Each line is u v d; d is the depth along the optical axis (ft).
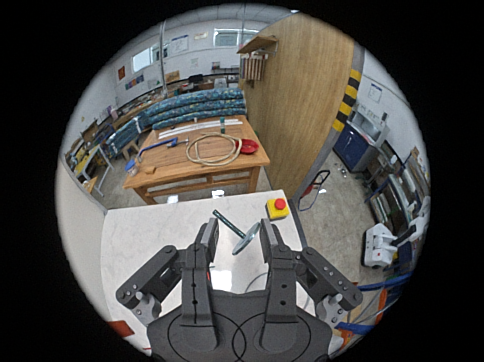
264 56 2.177
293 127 2.509
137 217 1.349
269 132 3.995
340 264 2.970
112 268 0.776
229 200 1.615
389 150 2.995
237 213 1.519
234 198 1.635
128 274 0.844
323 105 1.383
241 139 1.950
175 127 2.445
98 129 4.856
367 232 3.167
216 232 0.334
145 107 5.285
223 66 8.832
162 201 4.132
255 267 1.166
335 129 1.336
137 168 1.579
